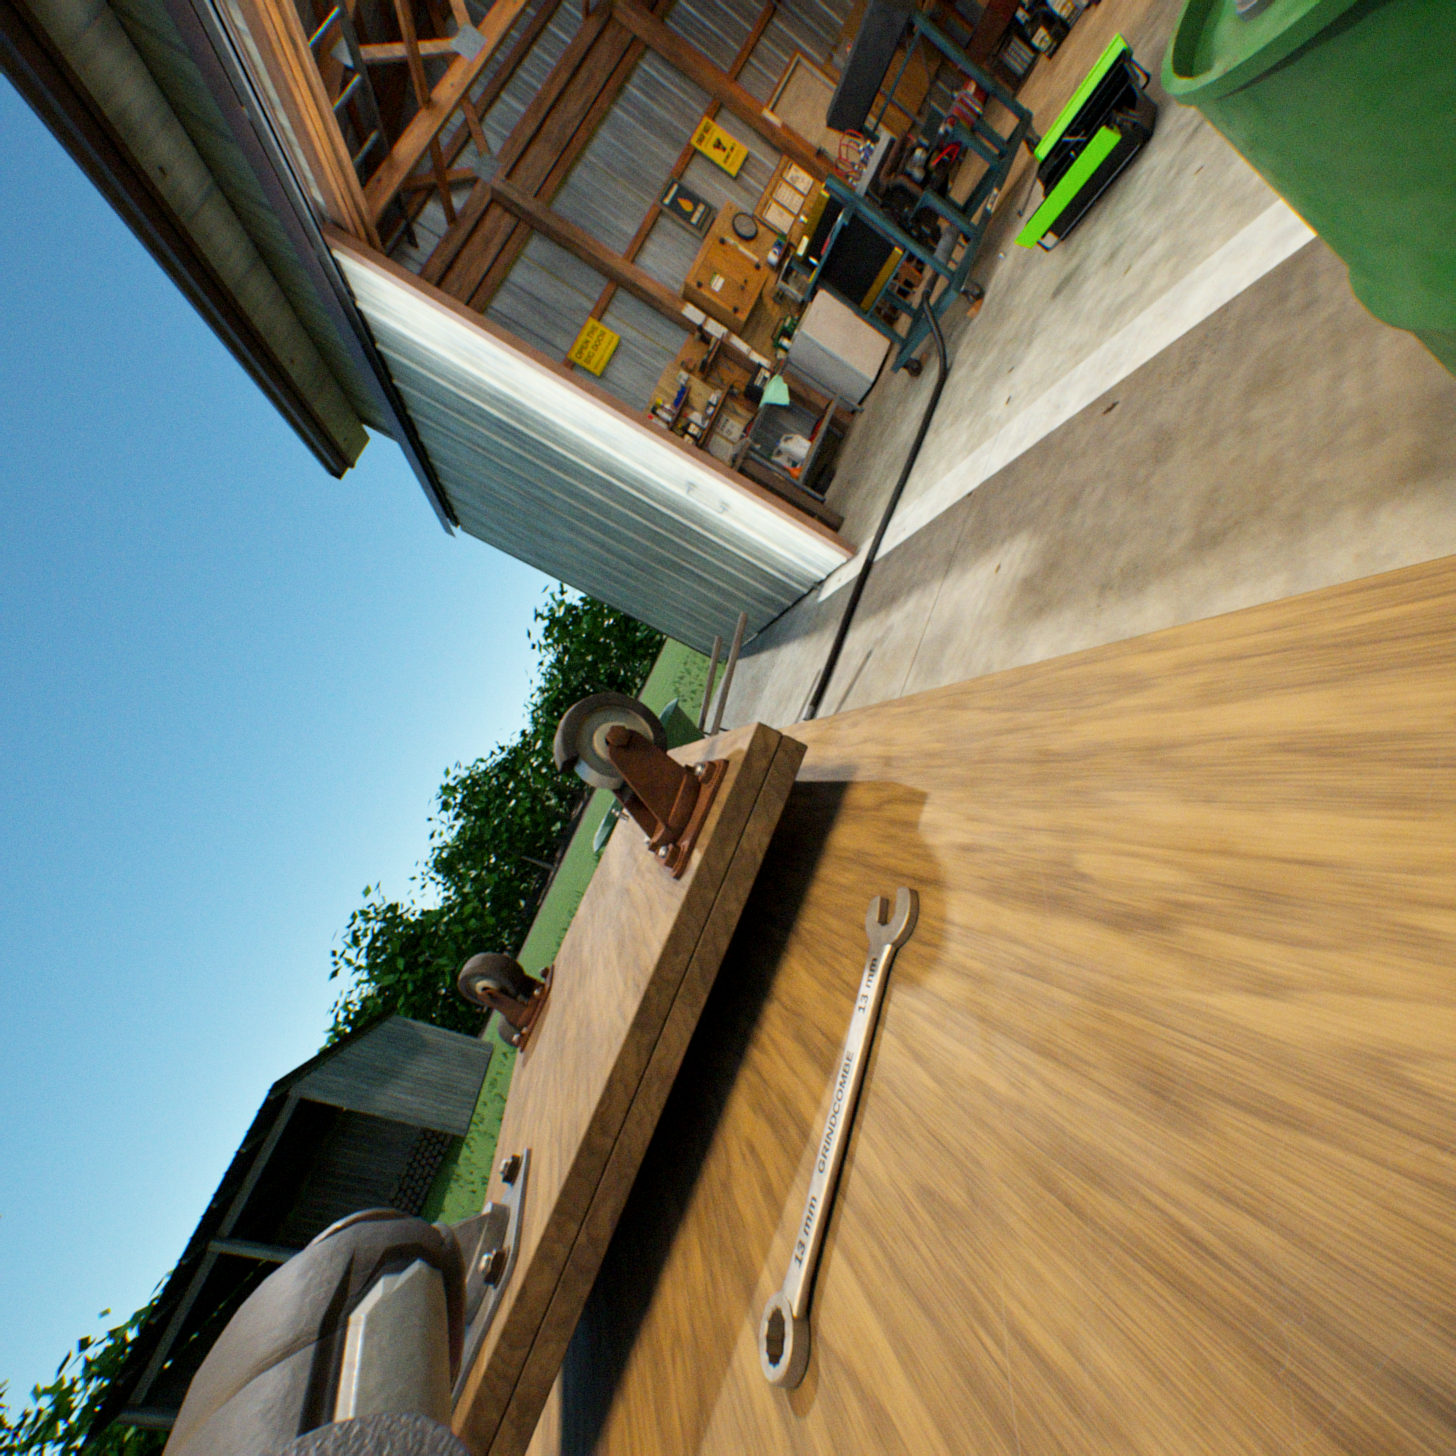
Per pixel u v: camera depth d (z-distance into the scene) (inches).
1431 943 4.17
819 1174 8.68
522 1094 21.08
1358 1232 3.90
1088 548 56.68
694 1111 14.12
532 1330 10.93
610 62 206.22
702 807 13.80
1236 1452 3.97
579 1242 11.29
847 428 221.61
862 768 13.93
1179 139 76.81
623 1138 11.67
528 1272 10.98
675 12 217.37
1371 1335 3.67
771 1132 10.73
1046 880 7.52
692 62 210.64
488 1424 10.60
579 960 22.79
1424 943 4.20
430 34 187.42
